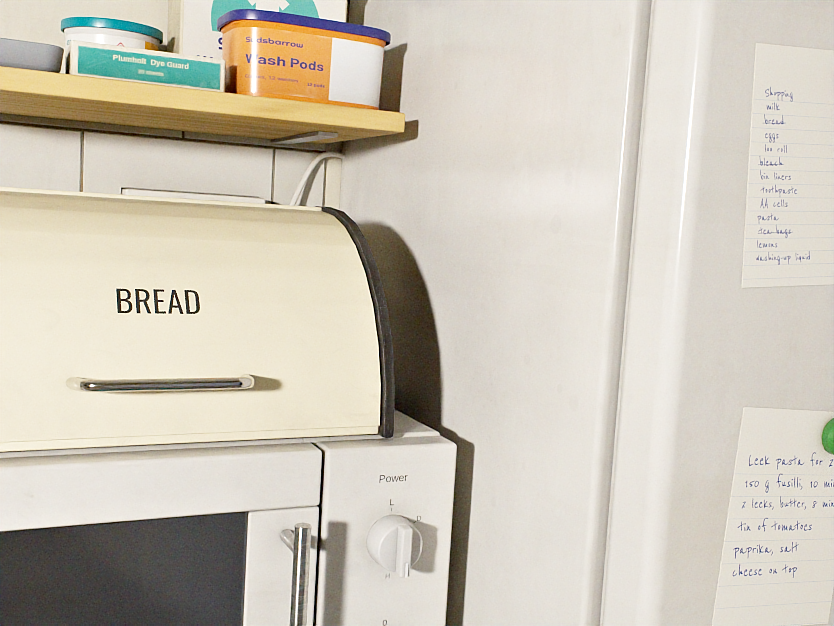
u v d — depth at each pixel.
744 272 0.587
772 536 0.624
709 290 0.578
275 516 0.693
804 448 0.627
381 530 0.714
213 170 1.030
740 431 0.601
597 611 0.652
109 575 0.655
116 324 0.668
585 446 0.648
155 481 0.652
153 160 1.002
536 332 0.706
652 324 0.585
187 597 0.680
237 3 0.936
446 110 0.847
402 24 0.938
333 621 0.723
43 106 0.835
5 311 0.640
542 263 0.700
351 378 0.733
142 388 0.628
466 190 0.811
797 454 0.625
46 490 0.623
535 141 0.711
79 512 0.633
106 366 0.657
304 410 0.716
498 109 0.762
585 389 0.649
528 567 0.713
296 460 0.694
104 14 0.971
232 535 0.689
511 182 0.742
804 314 0.613
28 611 0.635
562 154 0.678
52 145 0.959
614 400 0.637
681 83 0.564
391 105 0.961
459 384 0.818
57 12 0.952
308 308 0.734
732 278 0.584
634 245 0.604
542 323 0.699
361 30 0.856
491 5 0.775
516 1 0.739
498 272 0.759
